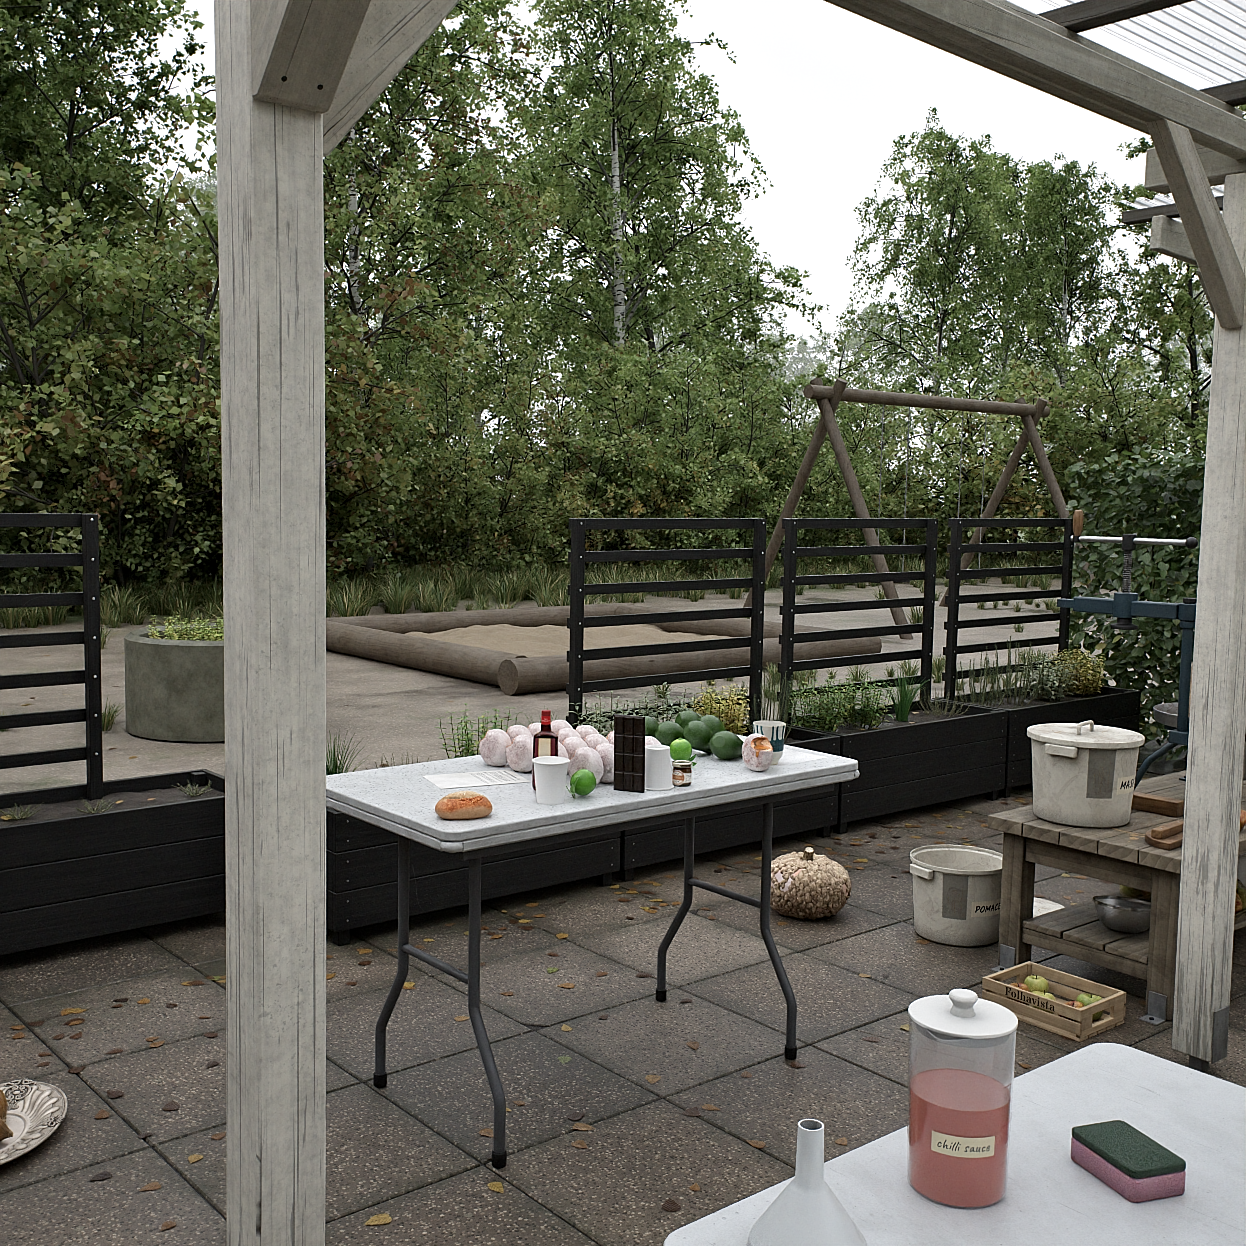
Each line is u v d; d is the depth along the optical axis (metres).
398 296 15.705
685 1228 1.245
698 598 17.590
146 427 14.018
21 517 4.256
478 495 19.373
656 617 5.450
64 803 4.396
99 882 4.081
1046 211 34.430
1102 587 7.398
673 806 3.011
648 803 2.961
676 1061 3.394
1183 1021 3.397
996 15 2.509
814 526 6.002
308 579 1.694
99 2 18.390
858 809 5.701
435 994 3.808
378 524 16.759
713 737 3.378
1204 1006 3.354
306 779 1.716
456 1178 2.808
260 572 1.652
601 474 19.657
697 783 3.117
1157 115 2.889
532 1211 2.686
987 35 2.498
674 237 24.244
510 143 17.509
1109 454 23.756
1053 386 23.059
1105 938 3.921
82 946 4.158
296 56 1.565
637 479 19.749
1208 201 3.048
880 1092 3.244
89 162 17.403
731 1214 1.271
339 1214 2.665
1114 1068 1.614
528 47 17.100
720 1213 1.272
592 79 25.568
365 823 4.186
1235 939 4.437
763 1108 3.147
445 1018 3.639
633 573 19.802
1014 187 38.504
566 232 23.509
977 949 4.275
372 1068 3.323
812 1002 3.802
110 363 14.298
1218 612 3.275
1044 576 21.873
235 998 1.750
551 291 24.939
